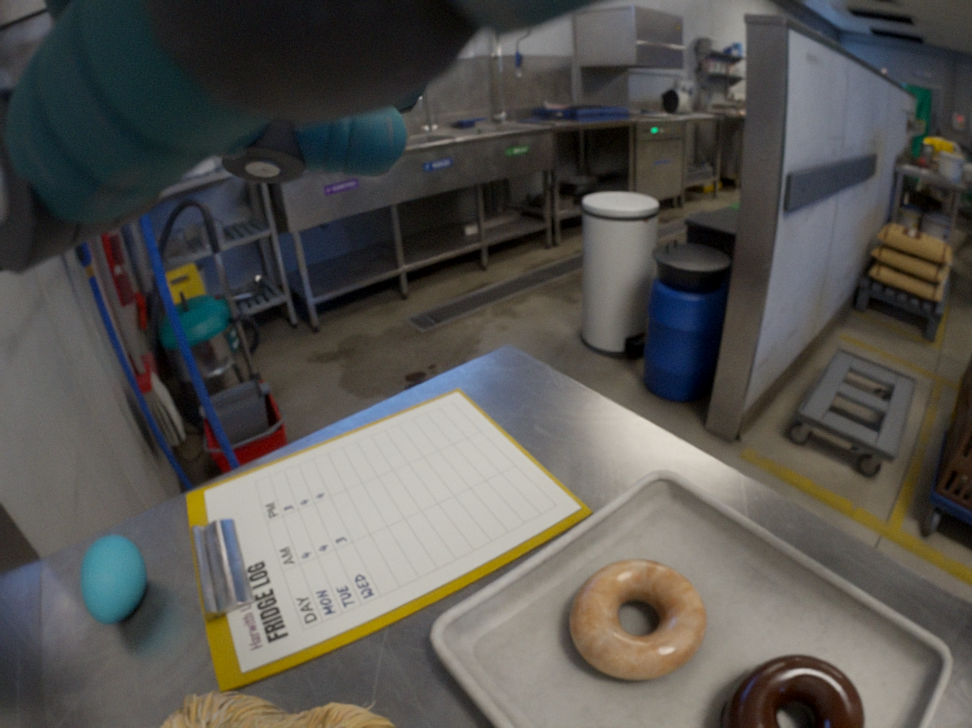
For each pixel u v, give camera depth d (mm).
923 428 1629
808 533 342
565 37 3861
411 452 467
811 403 1636
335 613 314
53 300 712
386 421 511
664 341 1885
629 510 378
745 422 1745
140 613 297
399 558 358
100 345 1046
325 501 413
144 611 299
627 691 255
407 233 3662
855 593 261
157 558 349
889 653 229
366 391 2200
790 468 1580
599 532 361
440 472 441
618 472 432
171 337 1742
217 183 2639
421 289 3175
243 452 1490
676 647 252
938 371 1963
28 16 380
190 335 1756
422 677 275
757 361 1612
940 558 1091
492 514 395
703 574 325
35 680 207
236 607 308
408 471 444
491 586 312
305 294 2624
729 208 2150
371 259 3157
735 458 1664
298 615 310
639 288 2185
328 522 391
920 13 4493
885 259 2372
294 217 2394
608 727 235
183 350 845
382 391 2194
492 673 275
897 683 208
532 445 473
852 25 7013
